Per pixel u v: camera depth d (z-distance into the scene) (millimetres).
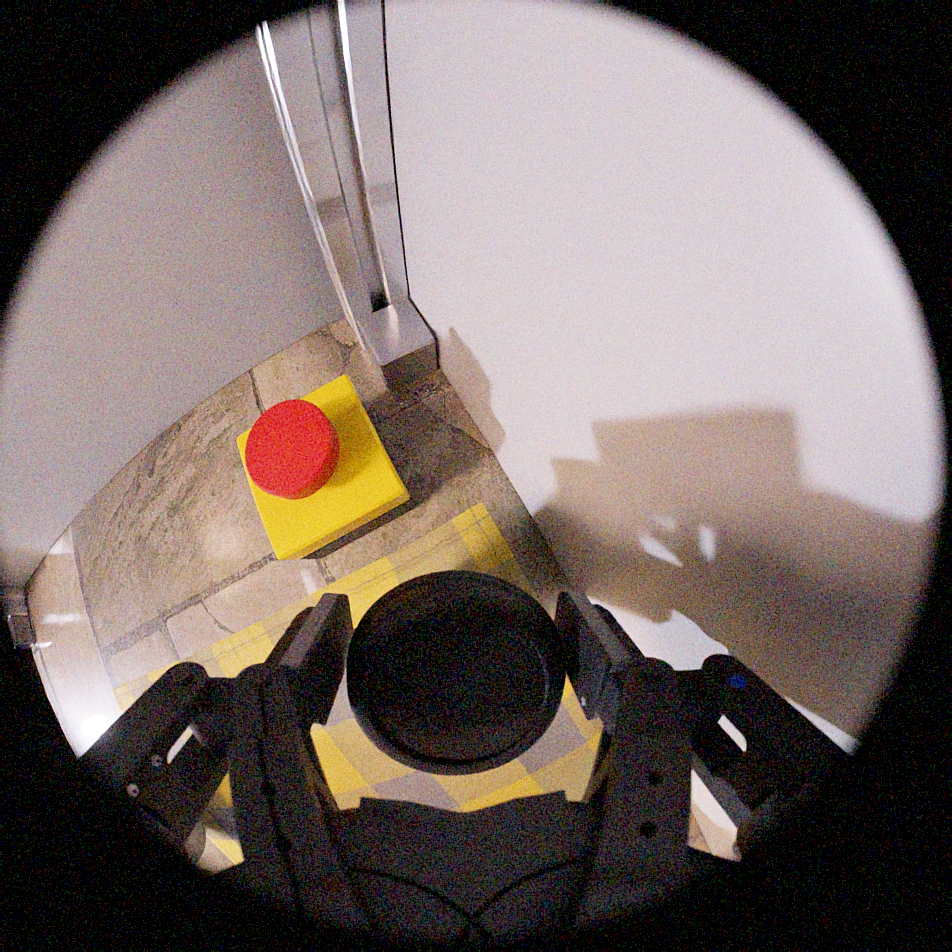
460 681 73
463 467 198
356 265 144
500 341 115
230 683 50
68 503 147
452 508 191
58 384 86
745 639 57
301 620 80
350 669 70
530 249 71
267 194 105
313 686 59
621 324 59
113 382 124
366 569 179
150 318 116
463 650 75
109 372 117
